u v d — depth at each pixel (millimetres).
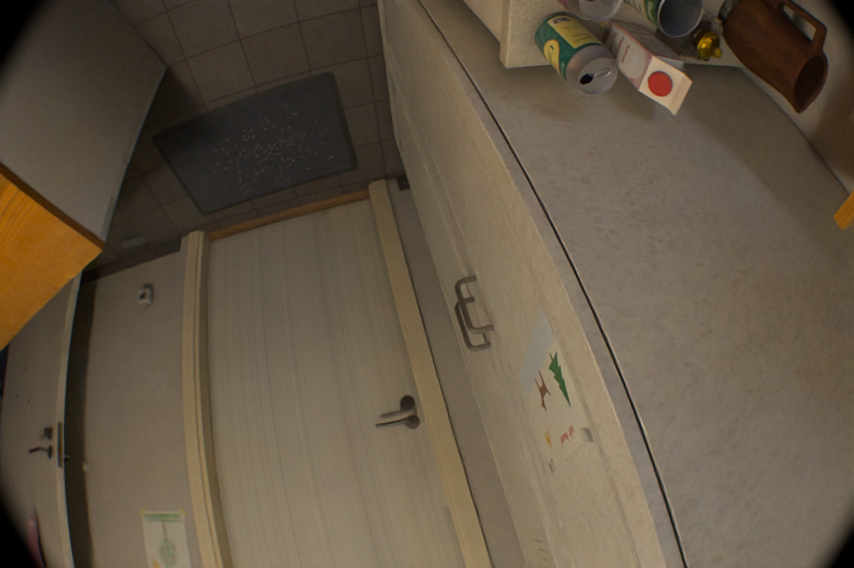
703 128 493
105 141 773
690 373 326
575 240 400
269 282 1737
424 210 1265
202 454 1293
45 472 978
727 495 268
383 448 1389
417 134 1029
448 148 714
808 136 504
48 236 613
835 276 366
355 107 1516
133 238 1669
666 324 351
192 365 1454
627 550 315
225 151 1487
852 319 335
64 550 822
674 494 276
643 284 373
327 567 1174
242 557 1176
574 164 452
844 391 294
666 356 336
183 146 1393
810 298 354
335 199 1896
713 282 371
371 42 1299
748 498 262
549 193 431
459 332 1141
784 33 369
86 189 688
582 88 438
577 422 403
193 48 1094
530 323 499
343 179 1812
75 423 1319
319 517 1265
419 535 1234
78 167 671
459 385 1414
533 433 591
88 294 1652
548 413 498
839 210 337
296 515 1267
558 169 448
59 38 608
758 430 292
